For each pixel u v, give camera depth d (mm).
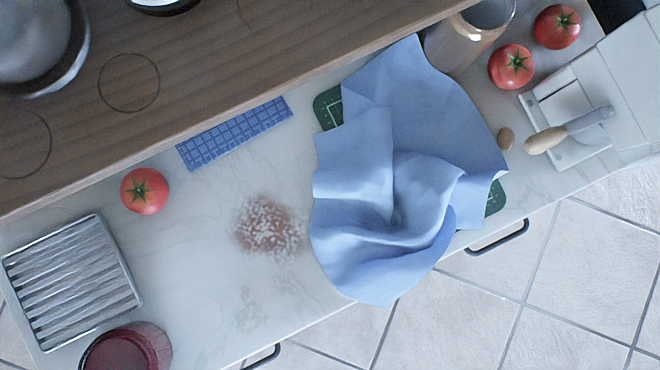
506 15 647
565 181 778
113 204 754
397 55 774
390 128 745
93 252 746
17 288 728
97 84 425
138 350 666
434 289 1656
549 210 1687
